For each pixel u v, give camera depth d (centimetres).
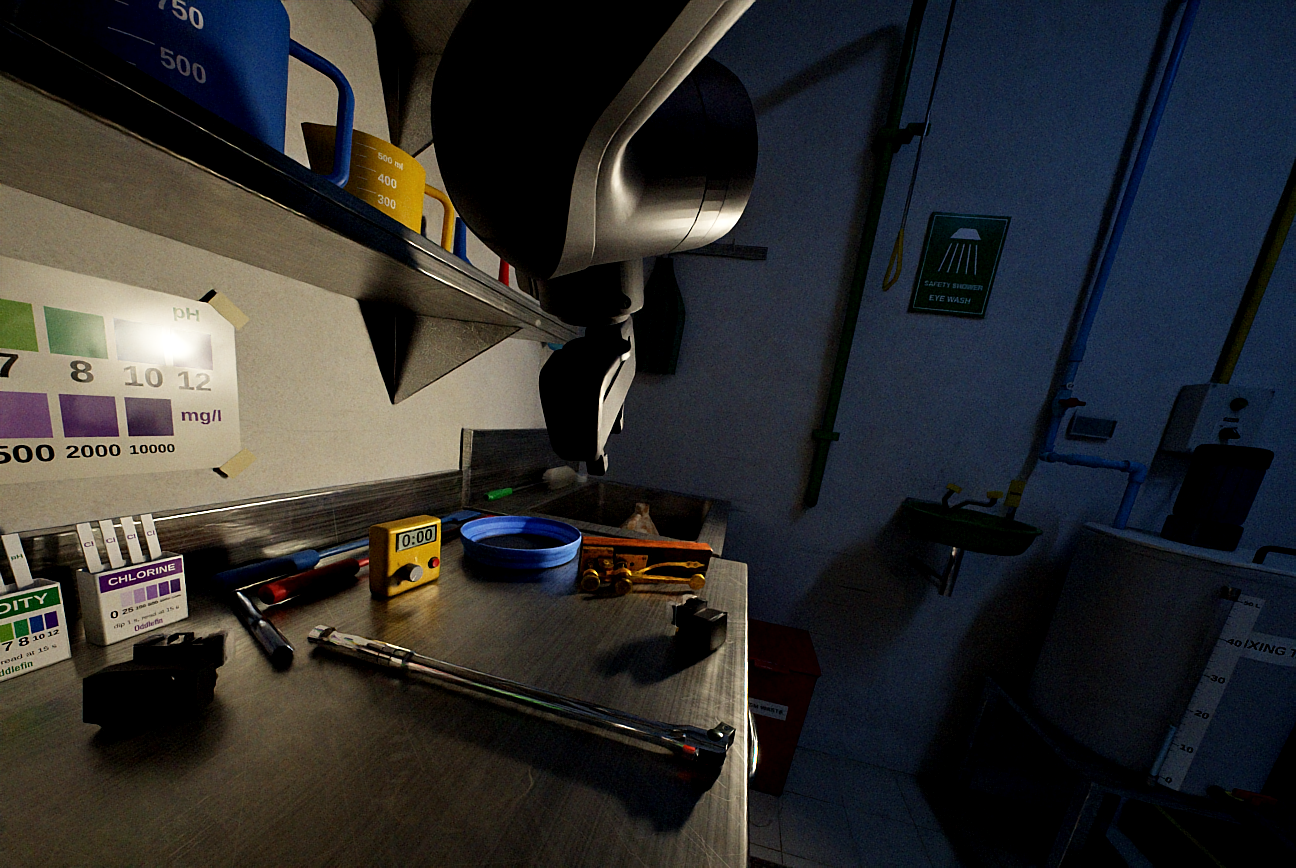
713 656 45.2
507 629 44.8
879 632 141.5
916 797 138.5
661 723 31.6
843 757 161.0
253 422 49.4
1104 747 96.7
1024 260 116.8
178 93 21.9
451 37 17.3
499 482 98.4
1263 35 100.9
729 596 61.6
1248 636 80.4
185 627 37.7
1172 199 109.0
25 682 29.5
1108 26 105.5
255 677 33.0
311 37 48.4
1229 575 82.9
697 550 64.5
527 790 26.8
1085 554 105.6
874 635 142.0
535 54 14.9
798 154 122.0
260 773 25.5
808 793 134.1
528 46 14.9
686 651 45.5
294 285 51.1
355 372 60.8
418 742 29.2
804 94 119.2
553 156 16.6
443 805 25.1
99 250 35.9
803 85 118.9
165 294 39.9
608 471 148.6
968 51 111.2
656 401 141.4
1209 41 102.7
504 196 18.3
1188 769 88.5
